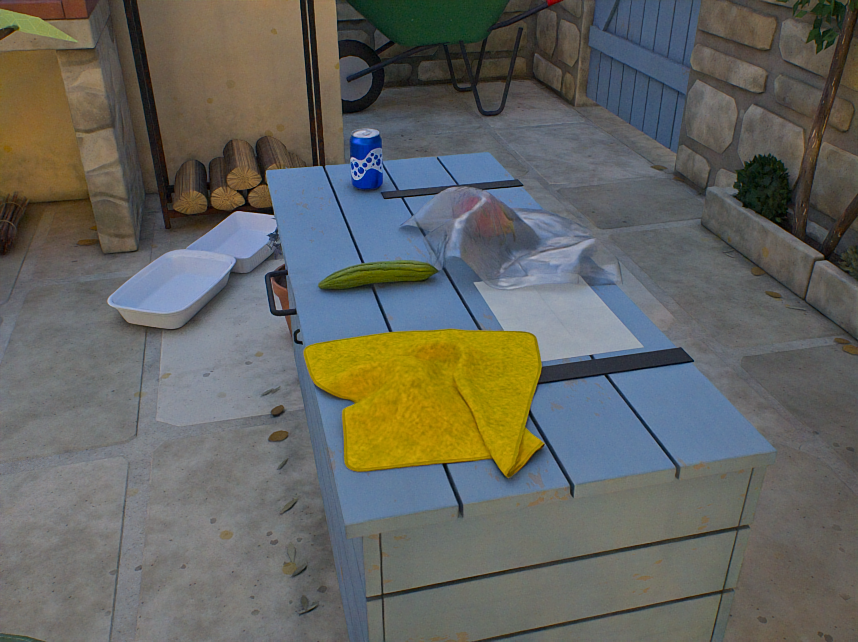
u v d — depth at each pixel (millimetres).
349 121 3937
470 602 1000
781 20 2568
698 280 2498
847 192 2360
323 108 3122
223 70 2970
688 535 1047
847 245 2406
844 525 1606
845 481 1720
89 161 2511
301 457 1782
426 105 4173
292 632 1389
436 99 4270
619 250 2691
